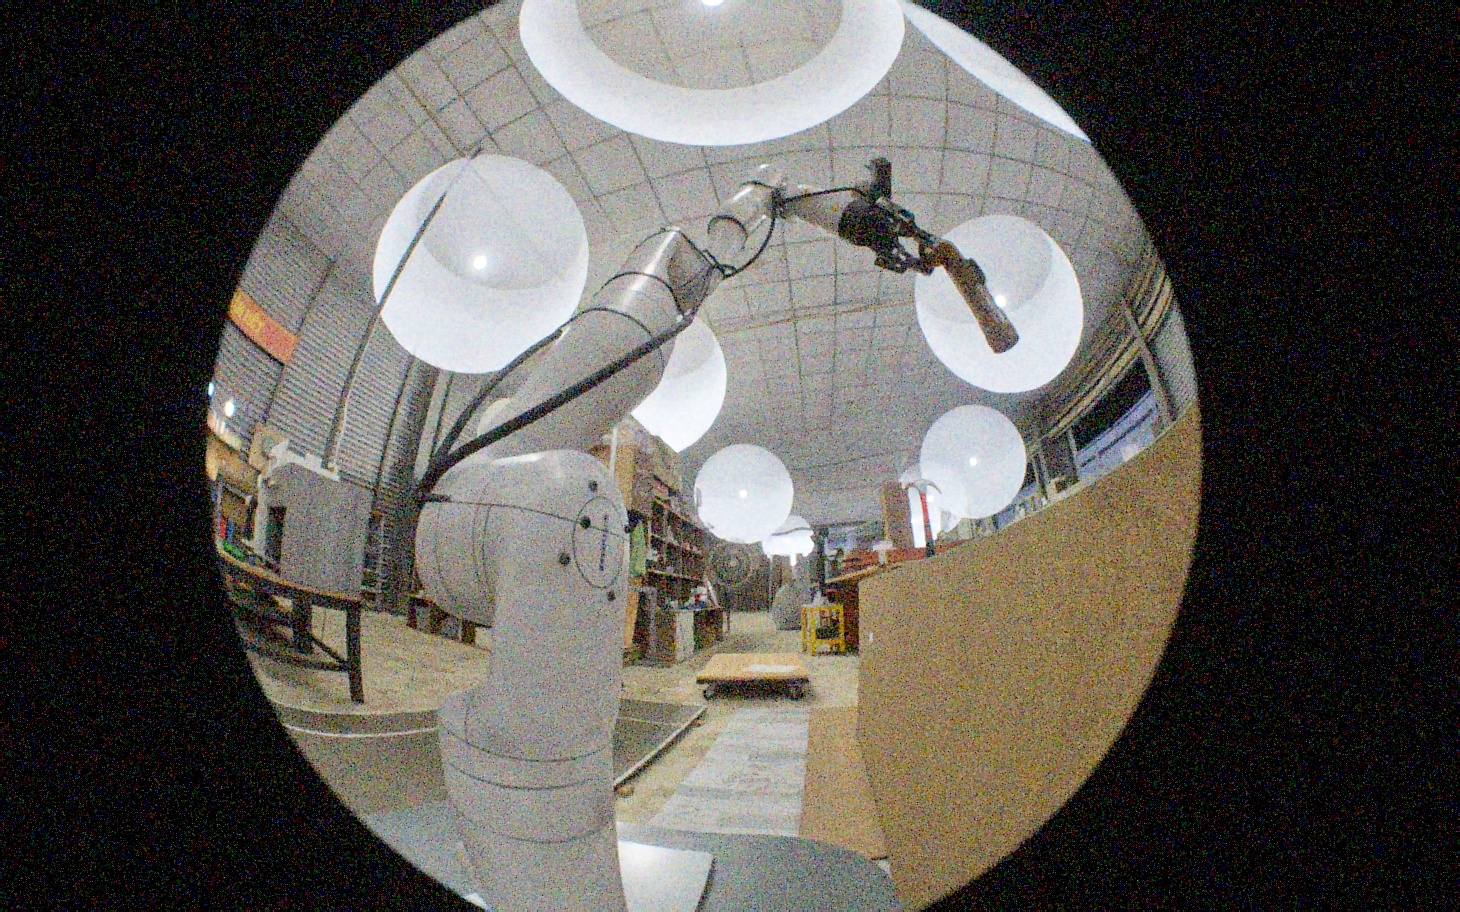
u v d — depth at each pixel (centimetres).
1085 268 340.7
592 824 12.8
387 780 48.3
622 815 70.4
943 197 320.2
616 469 339.0
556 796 12.2
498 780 11.5
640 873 20.8
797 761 104.5
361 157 211.8
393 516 466.1
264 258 193.2
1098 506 15.5
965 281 45.3
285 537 81.3
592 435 28.8
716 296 502.6
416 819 19.3
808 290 486.1
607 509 18.7
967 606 37.1
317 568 93.9
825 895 16.4
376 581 400.0
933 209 338.9
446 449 20.4
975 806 21.7
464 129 239.9
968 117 216.2
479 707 12.3
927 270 51.4
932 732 41.9
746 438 958.6
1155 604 8.2
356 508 117.0
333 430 164.0
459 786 11.3
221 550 43.4
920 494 126.4
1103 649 12.5
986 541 33.2
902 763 53.4
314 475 98.2
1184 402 230.1
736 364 657.8
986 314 43.0
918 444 989.8
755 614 1304.9
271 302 239.5
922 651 53.4
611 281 35.4
